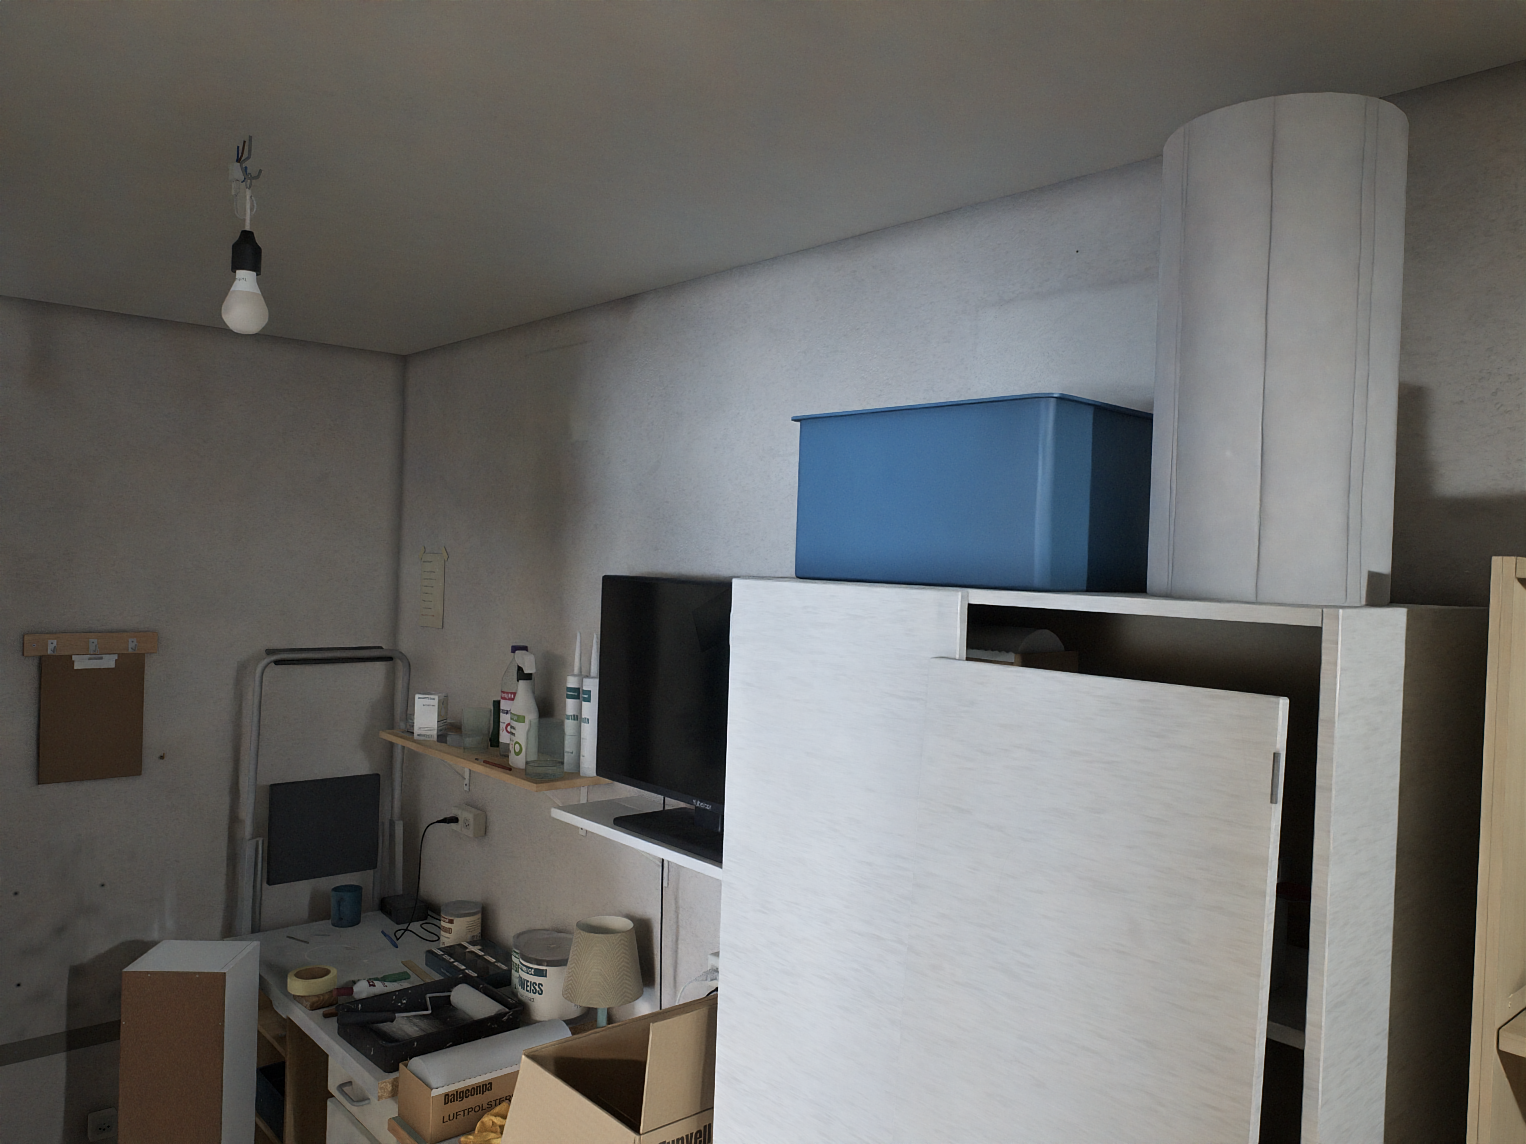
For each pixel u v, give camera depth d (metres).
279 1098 2.739
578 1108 1.648
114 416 2.906
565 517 2.705
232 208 1.957
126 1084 2.399
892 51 1.269
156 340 2.965
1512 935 1.003
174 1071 2.405
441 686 3.186
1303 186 1.102
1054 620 1.638
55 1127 2.868
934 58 1.282
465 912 2.853
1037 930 1.139
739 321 2.231
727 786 1.557
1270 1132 1.390
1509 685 0.975
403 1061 2.206
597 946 2.293
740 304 2.229
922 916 1.250
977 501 1.320
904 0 1.152
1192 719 1.035
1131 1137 1.046
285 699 3.212
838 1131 1.387
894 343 1.921
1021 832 1.163
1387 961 1.067
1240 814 0.995
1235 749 1.003
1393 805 1.064
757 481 2.181
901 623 1.326
